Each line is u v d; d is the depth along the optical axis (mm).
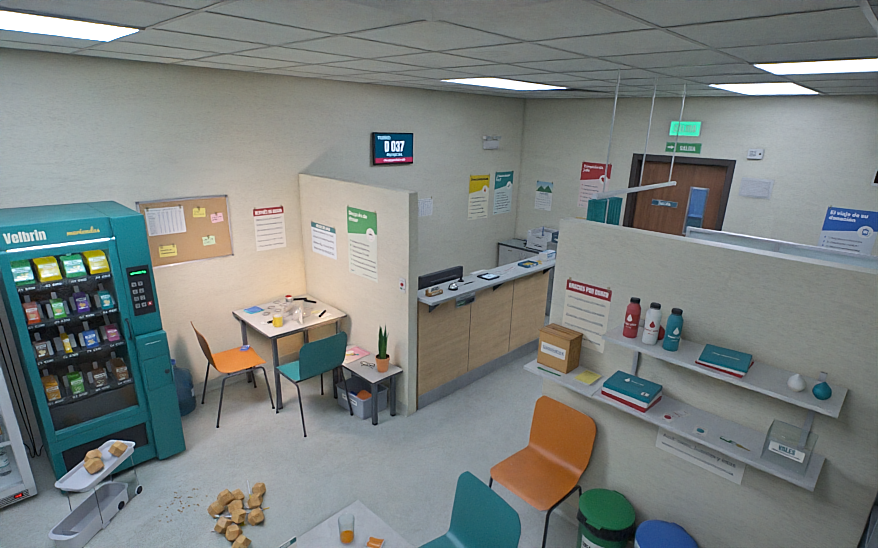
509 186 7106
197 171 4033
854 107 4495
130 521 3064
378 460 3688
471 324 4611
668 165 5836
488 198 6831
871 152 4479
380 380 3960
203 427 4011
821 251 3657
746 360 2146
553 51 2500
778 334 2144
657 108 5688
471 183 6496
